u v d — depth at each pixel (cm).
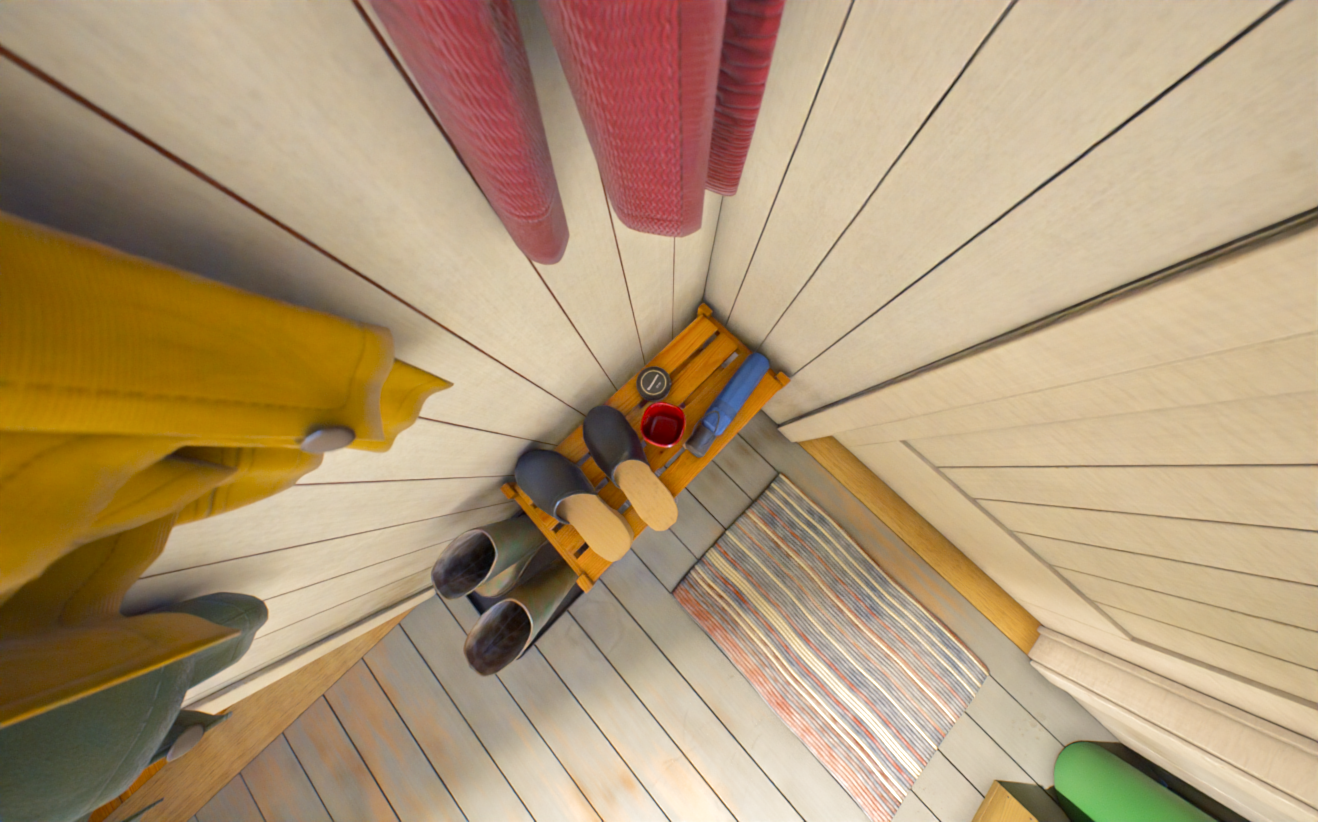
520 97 13.2
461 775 71.9
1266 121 14.7
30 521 7.3
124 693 18.3
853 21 22.3
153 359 8.6
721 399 58.4
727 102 19.2
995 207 23.7
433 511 48.3
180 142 11.5
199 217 13.0
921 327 35.3
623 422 56.7
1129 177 18.5
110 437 8.2
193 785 71.3
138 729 18.4
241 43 11.0
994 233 24.8
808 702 74.5
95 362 7.7
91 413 7.6
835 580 80.9
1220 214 17.2
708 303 69.1
